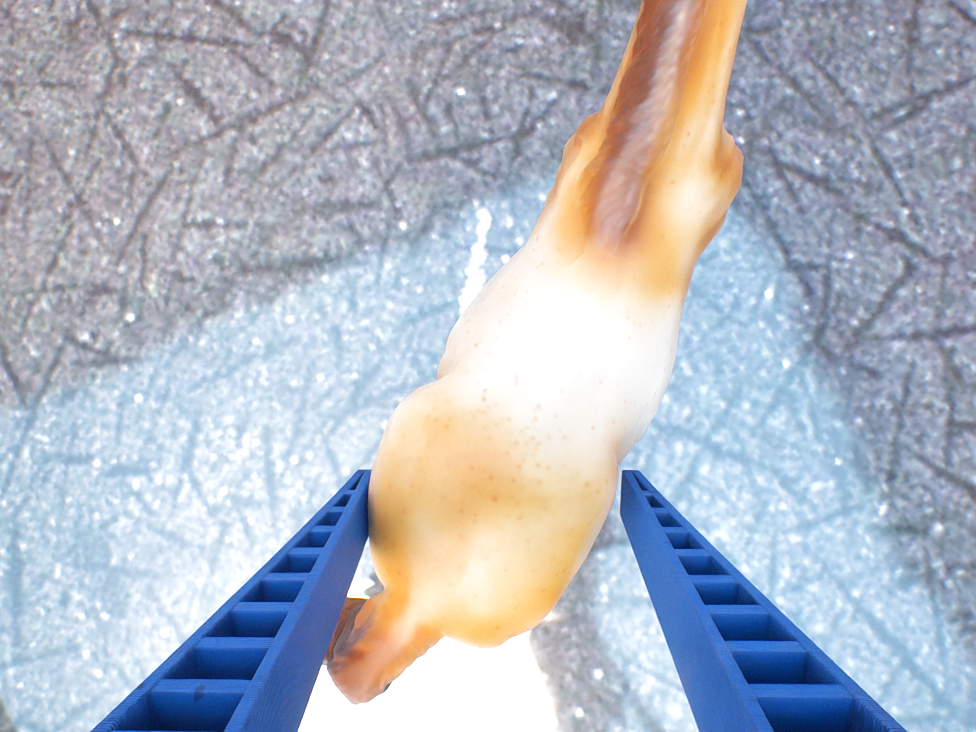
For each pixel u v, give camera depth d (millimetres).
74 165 273
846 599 232
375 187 262
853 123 250
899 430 237
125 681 247
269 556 249
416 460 124
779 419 240
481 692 237
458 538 122
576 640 237
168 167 269
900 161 247
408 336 254
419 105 264
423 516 124
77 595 252
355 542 130
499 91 262
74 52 279
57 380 263
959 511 232
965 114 247
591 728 233
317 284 259
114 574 252
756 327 244
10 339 266
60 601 253
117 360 262
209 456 255
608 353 127
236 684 80
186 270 264
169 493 254
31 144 275
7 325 267
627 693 234
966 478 233
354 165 264
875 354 240
